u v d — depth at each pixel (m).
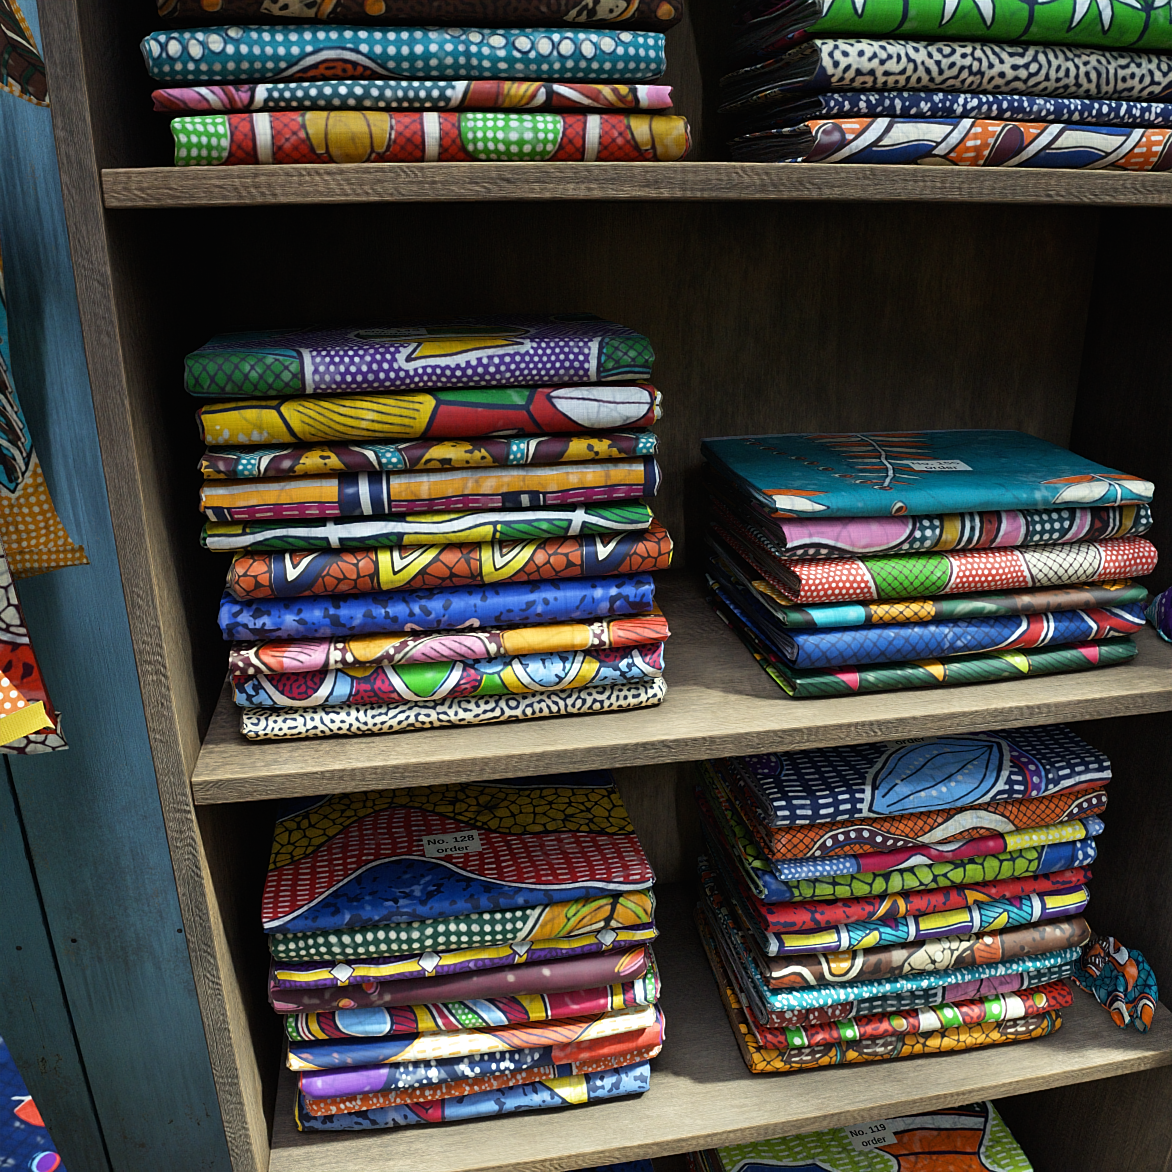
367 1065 0.796
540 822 0.861
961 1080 0.874
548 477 0.663
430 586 0.680
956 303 0.979
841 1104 0.853
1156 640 0.841
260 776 0.653
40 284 0.846
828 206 0.927
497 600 0.689
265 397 0.650
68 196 0.521
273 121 0.557
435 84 0.570
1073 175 0.610
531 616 0.697
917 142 0.620
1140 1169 0.991
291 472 0.631
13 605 0.663
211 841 0.697
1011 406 1.025
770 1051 0.876
